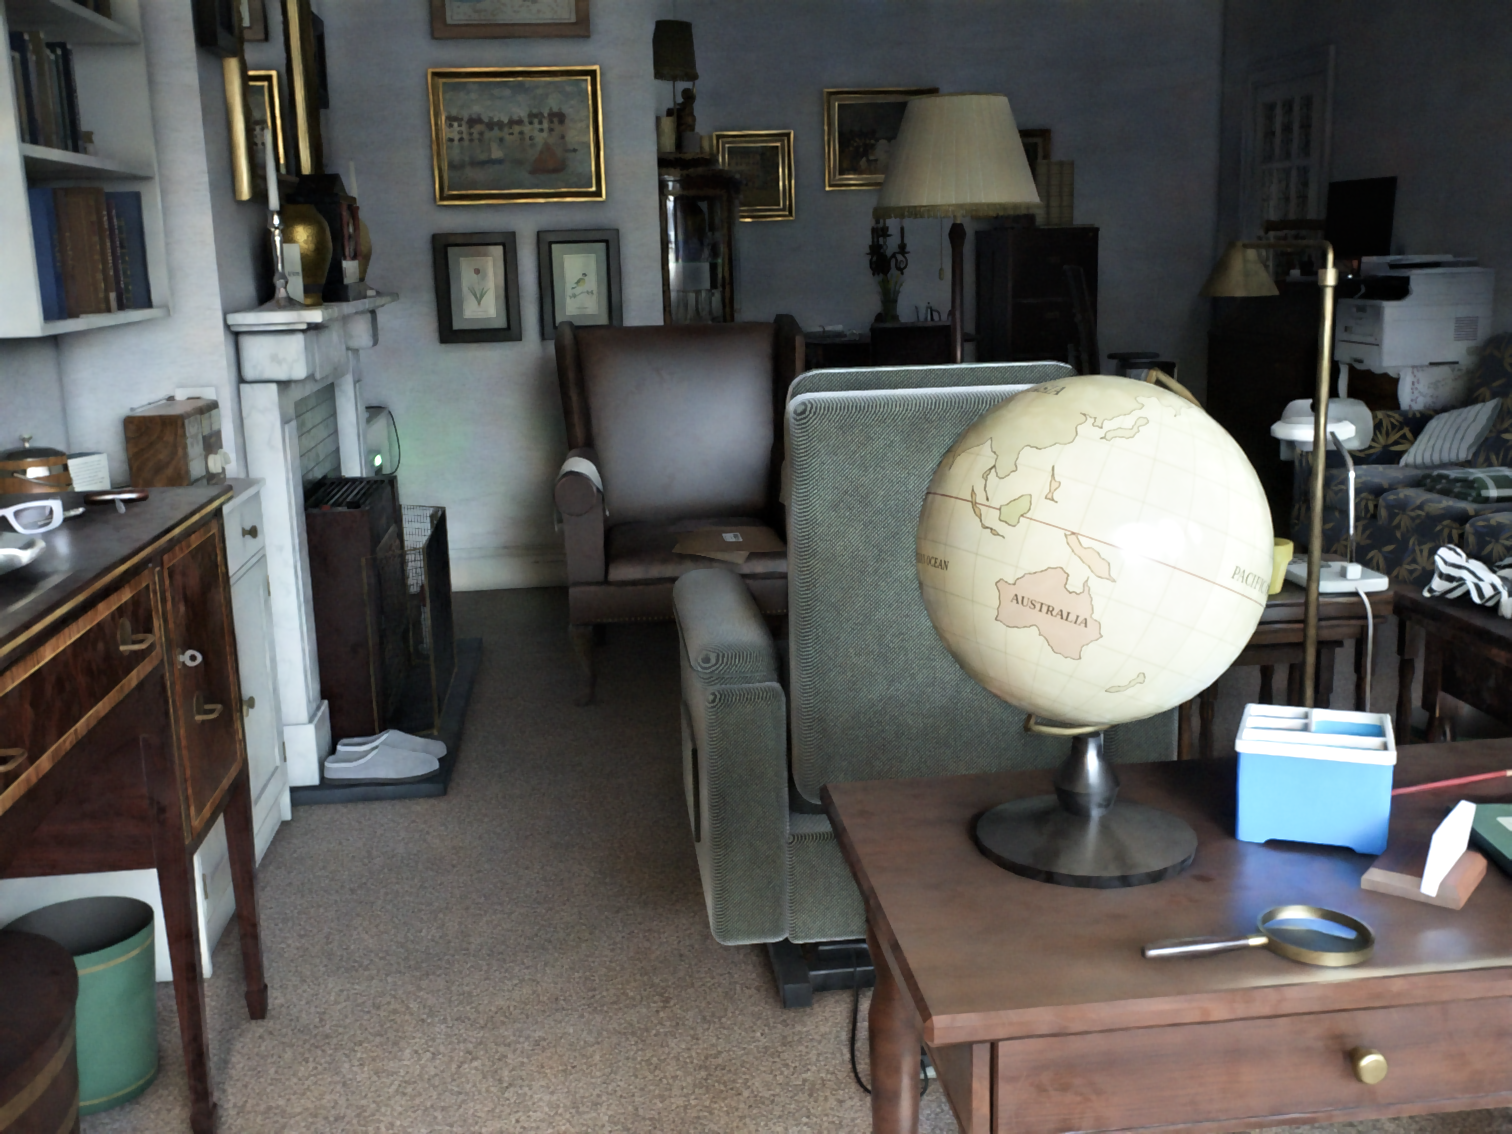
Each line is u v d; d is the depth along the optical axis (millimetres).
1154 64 8672
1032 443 1199
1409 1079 1145
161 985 2723
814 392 2465
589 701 4328
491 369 5699
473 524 5809
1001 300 8280
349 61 5423
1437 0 6532
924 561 1271
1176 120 8751
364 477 4435
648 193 5634
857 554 2407
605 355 4735
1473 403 5566
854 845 1370
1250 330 7151
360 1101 2331
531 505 5820
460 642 4923
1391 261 6287
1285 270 7445
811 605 2418
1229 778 1512
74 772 1718
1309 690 2653
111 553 1889
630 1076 2380
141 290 3184
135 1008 2328
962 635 1243
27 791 1568
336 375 4321
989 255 8477
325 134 5433
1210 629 1185
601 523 4249
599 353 4737
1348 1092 1141
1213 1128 1137
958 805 1460
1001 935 1185
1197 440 1196
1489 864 1291
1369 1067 1111
